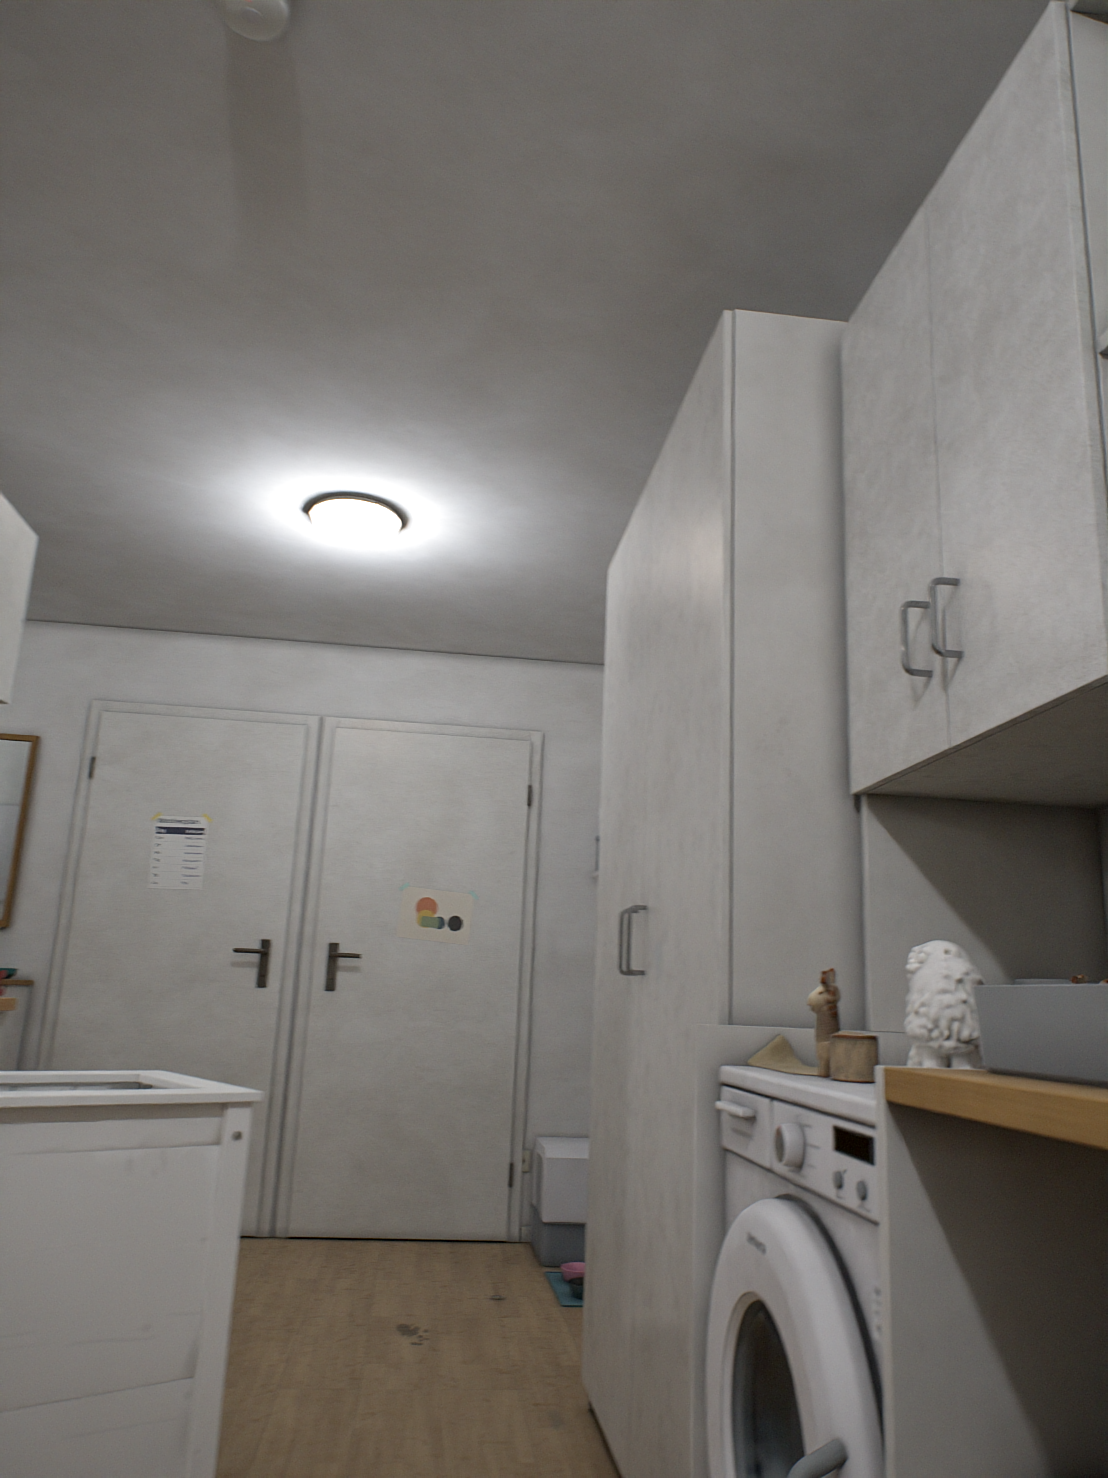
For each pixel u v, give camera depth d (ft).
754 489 5.897
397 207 6.859
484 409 9.164
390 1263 12.566
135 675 15.059
